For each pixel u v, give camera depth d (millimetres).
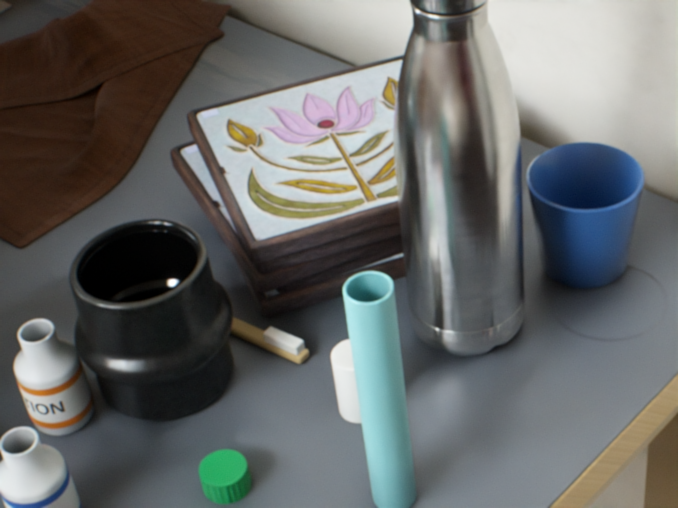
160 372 771
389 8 1048
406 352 850
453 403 820
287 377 834
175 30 1097
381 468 736
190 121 912
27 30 1124
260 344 849
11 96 1048
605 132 990
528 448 795
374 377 688
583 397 824
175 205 952
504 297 816
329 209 844
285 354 842
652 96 943
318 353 849
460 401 821
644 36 916
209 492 760
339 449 794
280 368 839
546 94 1003
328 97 931
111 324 753
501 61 728
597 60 954
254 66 1077
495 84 724
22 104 1039
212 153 885
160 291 834
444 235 771
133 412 800
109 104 1010
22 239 925
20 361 771
